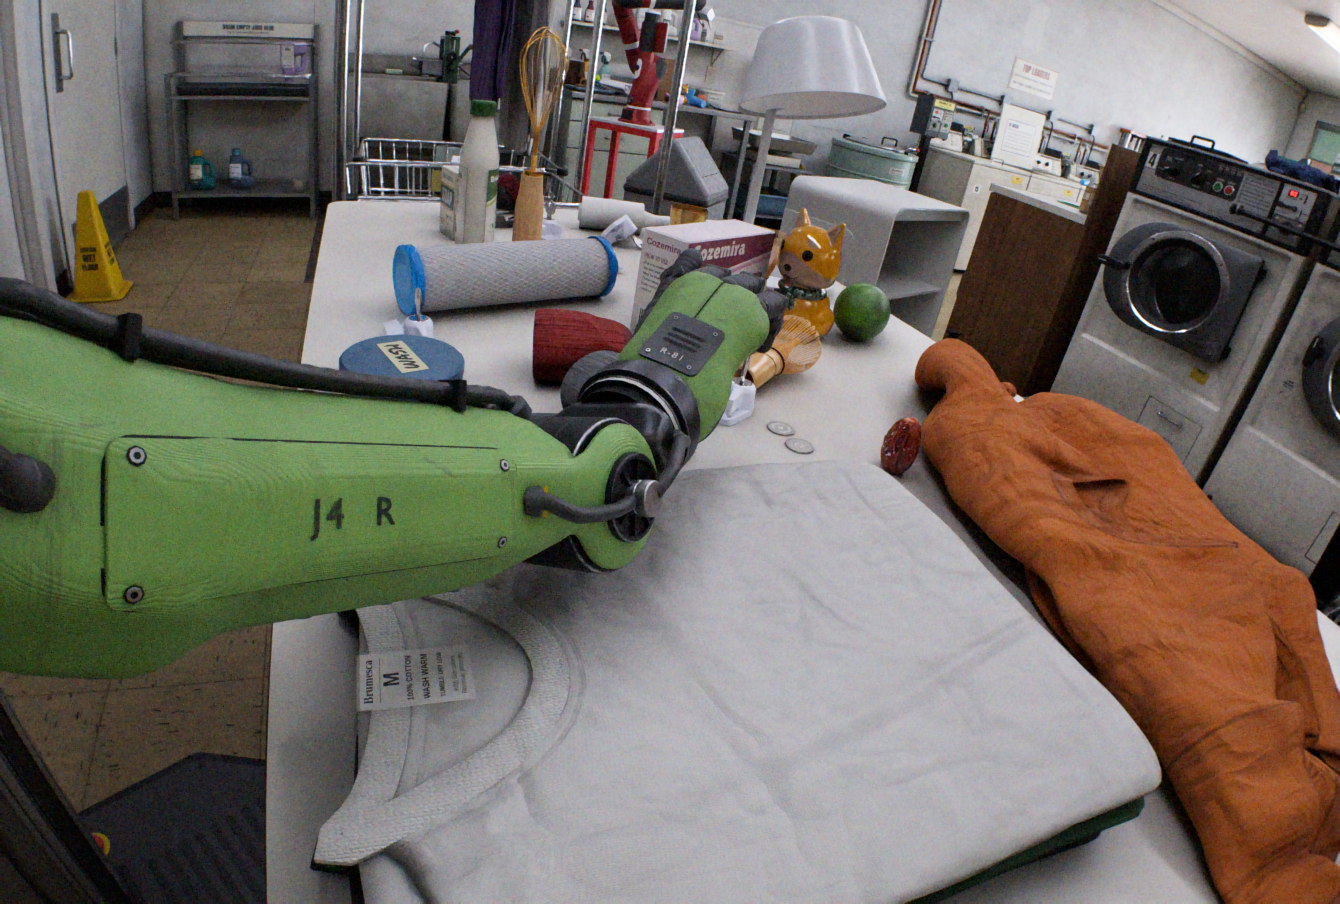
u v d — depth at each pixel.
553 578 0.342
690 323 0.392
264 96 3.631
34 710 1.082
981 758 0.269
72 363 0.127
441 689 0.272
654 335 0.386
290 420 0.176
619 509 0.273
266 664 1.310
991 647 0.334
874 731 0.281
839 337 0.862
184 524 0.138
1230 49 6.389
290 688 0.307
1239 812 0.274
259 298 2.904
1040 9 5.428
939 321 4.187
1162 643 0.354
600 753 0.257
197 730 1.147
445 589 0.235
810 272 0.773
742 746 0.268
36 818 0.374
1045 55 5.699
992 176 5.151
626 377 0.346
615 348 0.612
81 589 0.120
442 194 0.983
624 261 1.005
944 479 0.546
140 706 1.157
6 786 0.337
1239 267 1.813
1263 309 1.799
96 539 0.122
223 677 1.260
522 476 0.243
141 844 0.732
